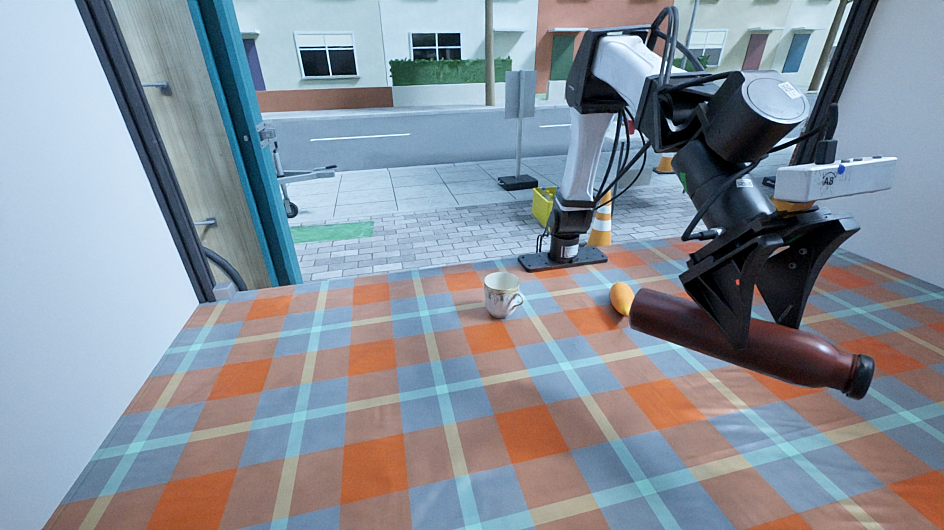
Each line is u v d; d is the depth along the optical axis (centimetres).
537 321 68.4
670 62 41.4
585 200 75.6
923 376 55.1
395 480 42.9
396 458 45.3
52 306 43.3
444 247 296.0
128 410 52.4
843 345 61.3
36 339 40.9
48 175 44.9
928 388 53.1
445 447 46.4
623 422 49.1
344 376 57.3
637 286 78.2
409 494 41.5
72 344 45.3
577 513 39.4
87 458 45.4
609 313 70.1
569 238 83.4
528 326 67.2
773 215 32.5
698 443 46.3
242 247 195.4
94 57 55.0
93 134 52.9
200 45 147.6
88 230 49.9
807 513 39.0
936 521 38.1
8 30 42.1
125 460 45.7
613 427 48.5
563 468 43.8
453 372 57.6
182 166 173.1
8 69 41.6
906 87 77.1
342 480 43.0
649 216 345.2
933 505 39.4
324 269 267.8
